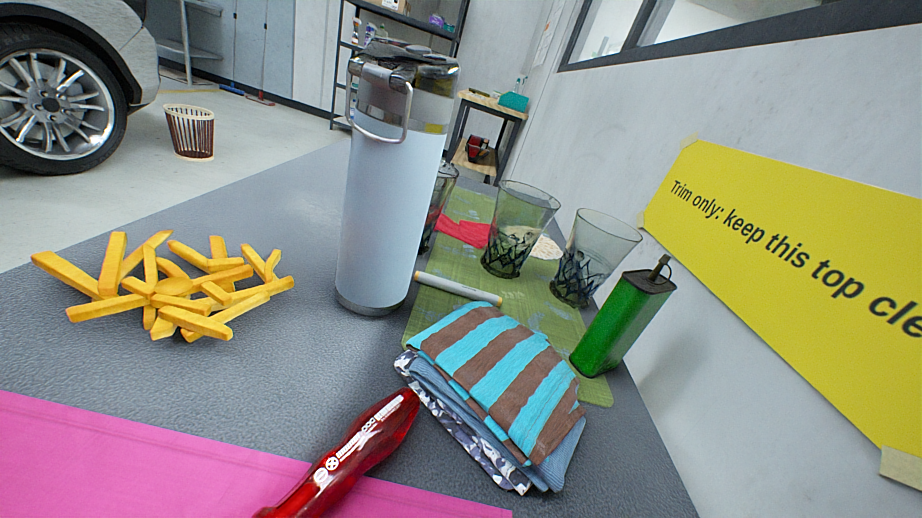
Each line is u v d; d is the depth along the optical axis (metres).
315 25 3.691
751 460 0.289
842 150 0.290
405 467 0.232
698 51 0.574
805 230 0.297
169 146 2.220
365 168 0.265
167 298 0.258
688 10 3.402
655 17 0.881
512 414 0.250
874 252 0.245
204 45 3.861
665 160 0.542
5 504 0.162
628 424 0.328
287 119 3.630
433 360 0.271
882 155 0.261
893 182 0.249
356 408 0.258
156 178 1.838
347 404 0.259
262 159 2.498
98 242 0.324
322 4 3.593
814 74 0.335
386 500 0.211
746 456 0.294
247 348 0.274
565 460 0.254
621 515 0.249
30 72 1.414
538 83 2.175
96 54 1.658
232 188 0.491
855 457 0.227
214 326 0.250
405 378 0.288
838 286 0.261
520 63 3.731
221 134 2.681
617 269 0.589
